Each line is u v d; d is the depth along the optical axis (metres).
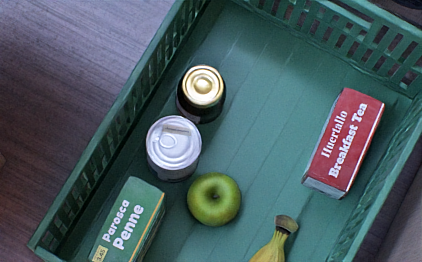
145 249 1.437
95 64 1.576
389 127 1.556
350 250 1.295
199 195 1.461
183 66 1.566
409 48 1.593
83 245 1.511
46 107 1.561
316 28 1.595
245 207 1.527
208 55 1.570
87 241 1.512
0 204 1.531
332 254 1.464
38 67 1.573
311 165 1.463
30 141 1.550
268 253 1.477
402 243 1.357
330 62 1.573
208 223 1.481
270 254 1.476
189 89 1.460
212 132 1.547
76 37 1.583
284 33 1.580
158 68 1.491
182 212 1.523
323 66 1.571
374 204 1.307
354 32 1.453
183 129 1.438
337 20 1.598
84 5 1.593
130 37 1.585
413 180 1.547
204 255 1.512
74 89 1.567
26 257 1.517
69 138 1.553
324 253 1.517
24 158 1.545
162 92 1.558
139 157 1.538
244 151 1.543
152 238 1.473
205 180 1.468
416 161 1.559
